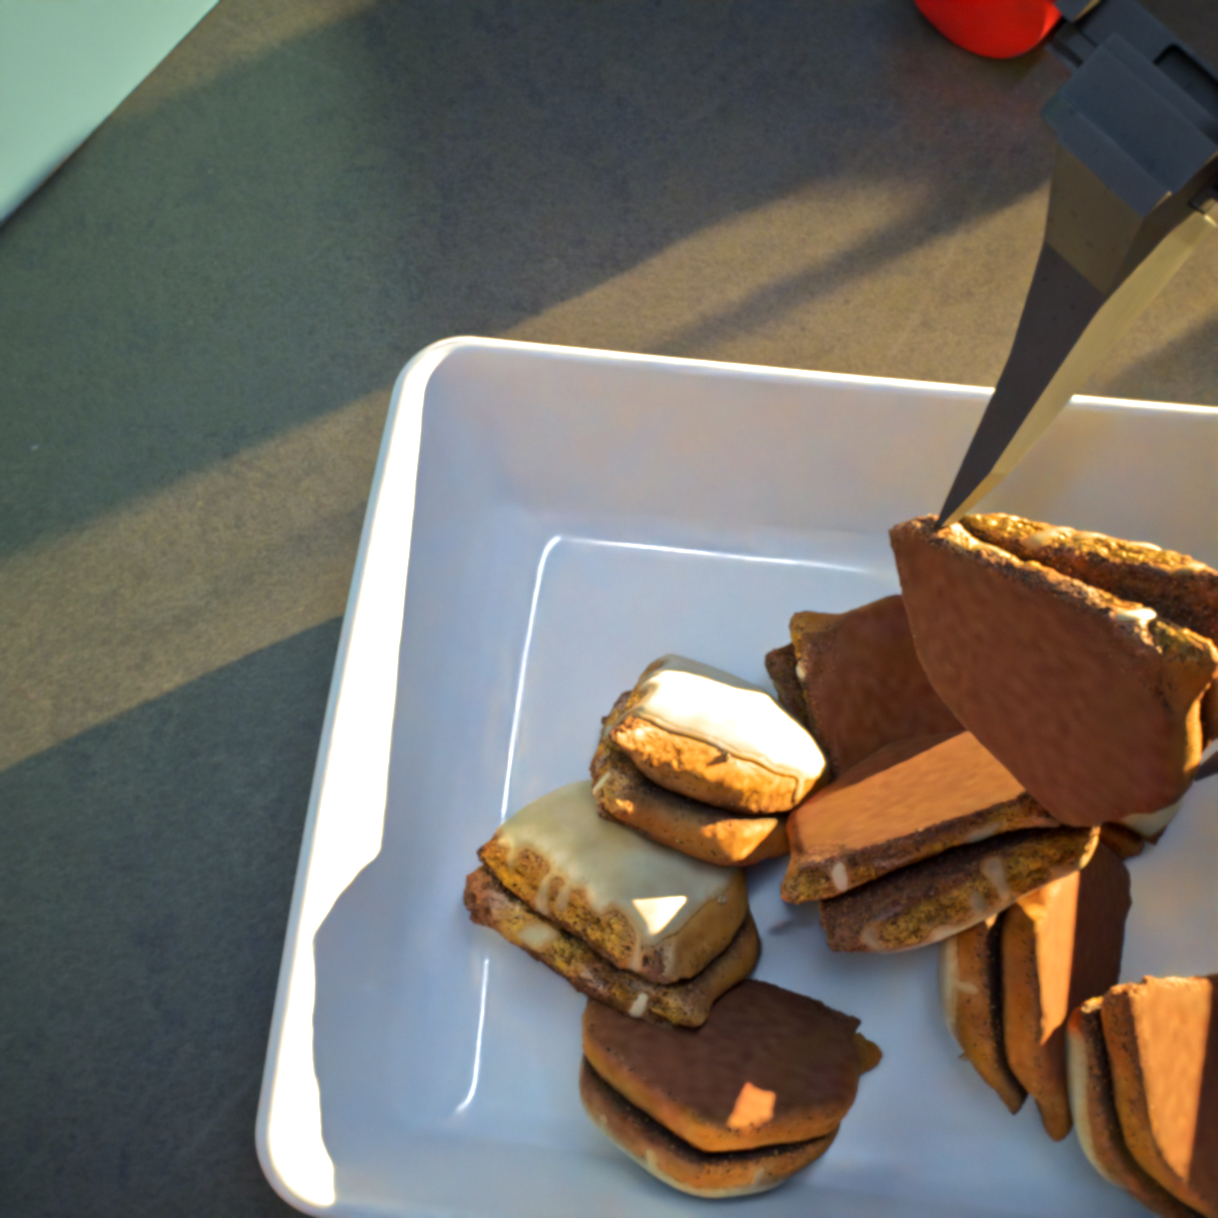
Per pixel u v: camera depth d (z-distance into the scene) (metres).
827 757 0.467
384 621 0.465
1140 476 0.495
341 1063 0.440
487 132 0.594
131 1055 0.488
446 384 0.491
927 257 0.573
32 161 0.579
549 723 0.510
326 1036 0.433
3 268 0.578
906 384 0.484
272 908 0.502
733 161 0.588
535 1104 0.473
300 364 0.564
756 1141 0.421
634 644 0.519
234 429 0.556
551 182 0.586
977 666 0.373
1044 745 0.367
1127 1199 0.461
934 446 0.496
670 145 0.590
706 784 0.438
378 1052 0.458
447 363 0.488
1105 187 0.321
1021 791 0.408
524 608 0.522
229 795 0.514
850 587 0.524
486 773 0.503
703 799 0.440
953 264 0.572
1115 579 0.350
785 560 0.527
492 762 0.505
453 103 0.598
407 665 0.478
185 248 0.580
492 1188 0.428
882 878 0.429
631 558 0.528
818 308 0.567
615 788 0.442
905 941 0.423
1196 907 0.488
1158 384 0.555
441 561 0.497
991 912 0.423
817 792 0.457
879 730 0.472
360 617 0.457
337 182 0.588
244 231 0.582
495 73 0.602
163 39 0.601
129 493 0.549
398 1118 0.460
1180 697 0.333
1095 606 0.338
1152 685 0.333
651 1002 0.443
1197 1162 0.421
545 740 0.509
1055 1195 0.461
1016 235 0.575
